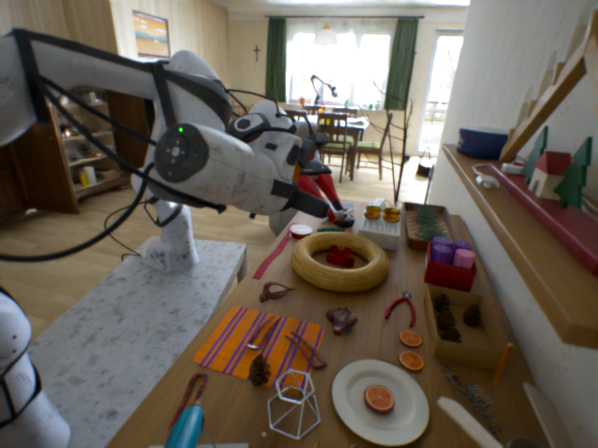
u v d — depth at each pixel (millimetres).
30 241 2569
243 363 637
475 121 1480
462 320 783
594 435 463
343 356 667
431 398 584
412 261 1044
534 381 647
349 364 631
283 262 1002
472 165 753
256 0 5500
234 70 6713
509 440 518
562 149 683
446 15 5354
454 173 1771
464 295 814
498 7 1374
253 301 819
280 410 550
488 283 944
